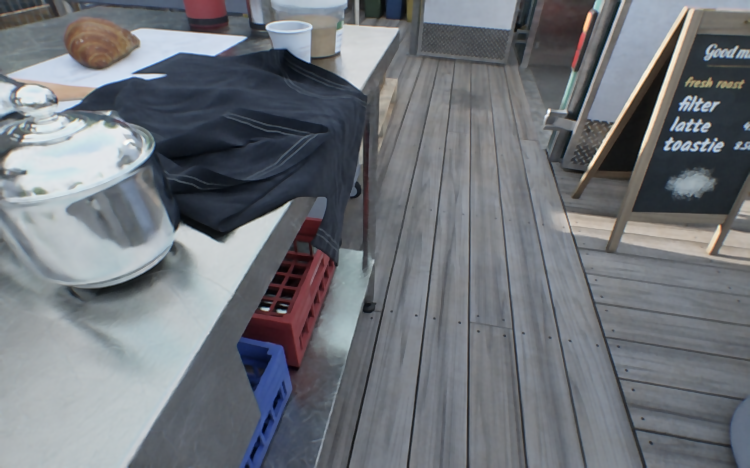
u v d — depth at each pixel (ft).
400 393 3.573
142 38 2.249
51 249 0.660
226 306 0.777
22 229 0.632
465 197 6.066
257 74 1.750
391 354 3.885
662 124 4.352
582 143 6.353
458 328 4.149
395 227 5.445
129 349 0.690
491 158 7.053
